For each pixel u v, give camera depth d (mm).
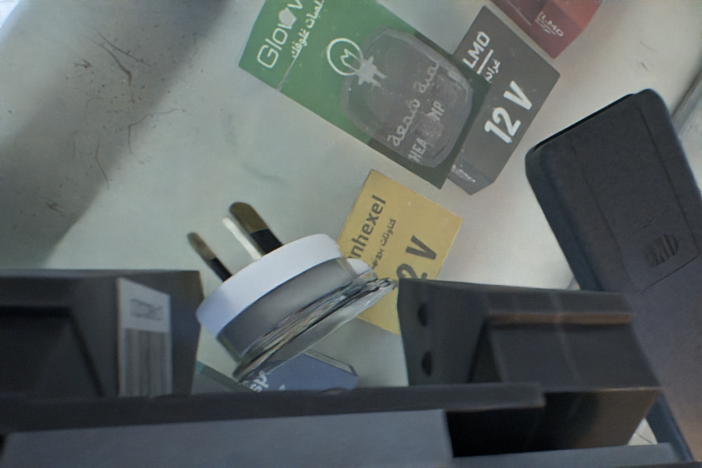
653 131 194
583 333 96
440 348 123
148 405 66
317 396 71
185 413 66
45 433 62
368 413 71
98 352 84
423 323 137
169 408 66
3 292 73
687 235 202
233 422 67
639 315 199
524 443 84
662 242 199
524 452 86
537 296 96
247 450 65
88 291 80
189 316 146
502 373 86
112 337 89
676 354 205
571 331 95
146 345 106
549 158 184
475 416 77
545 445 96
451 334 113
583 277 203
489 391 78
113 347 90
